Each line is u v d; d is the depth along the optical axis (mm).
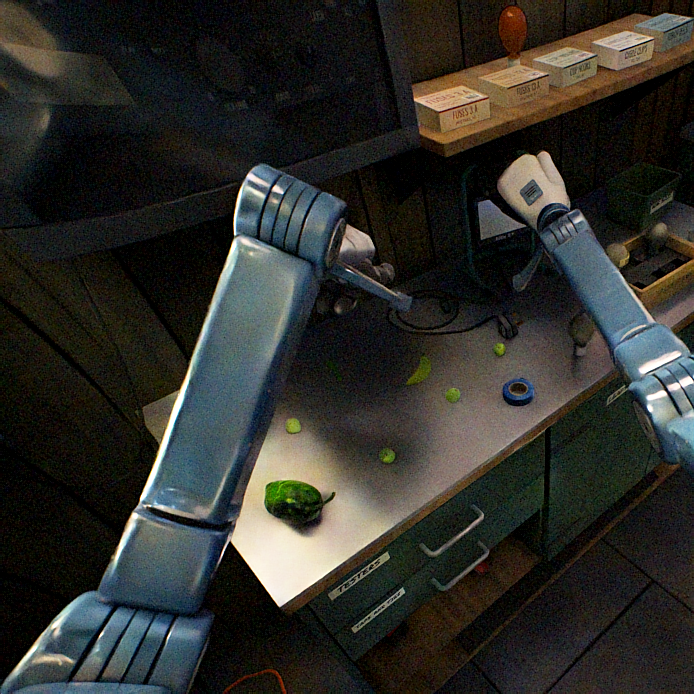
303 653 1615
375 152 769
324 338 1166
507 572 1441
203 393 476
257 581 1528
